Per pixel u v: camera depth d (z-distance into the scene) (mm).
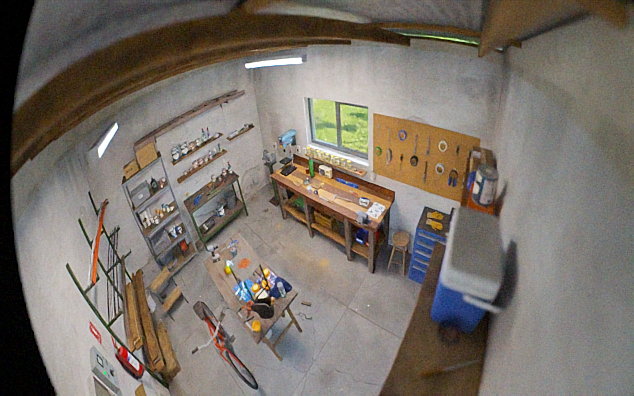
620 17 129
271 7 853
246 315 1801
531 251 588
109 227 1512
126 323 994
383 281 3145
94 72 170
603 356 111
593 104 291
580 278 259
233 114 3951
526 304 502
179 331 1934
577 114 378
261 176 5014
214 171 3737
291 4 877
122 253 1755
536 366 305
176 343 1767
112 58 221
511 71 1437
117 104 1537
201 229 3386
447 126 2494
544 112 658
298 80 3508
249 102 4277
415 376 680
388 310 2754
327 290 3005
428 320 879
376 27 1569
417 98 2574
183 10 445
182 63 971
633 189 138
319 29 1024
